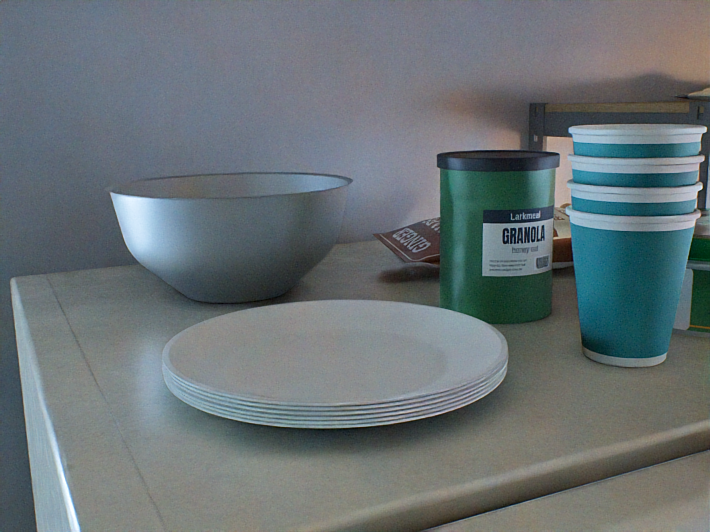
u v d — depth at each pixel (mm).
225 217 677
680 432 455
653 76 1389
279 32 1084
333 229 754
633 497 387
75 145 996
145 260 728
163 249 701
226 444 446
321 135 1138
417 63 1184
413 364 528
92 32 982
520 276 664
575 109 1186
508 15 1238
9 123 959
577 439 444
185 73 1039
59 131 985
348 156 1162
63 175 996
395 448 437
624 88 1365
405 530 381
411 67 1181
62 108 982
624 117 1099
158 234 696
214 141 1072
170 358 504
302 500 381
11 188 973
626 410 484
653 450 447
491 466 413
